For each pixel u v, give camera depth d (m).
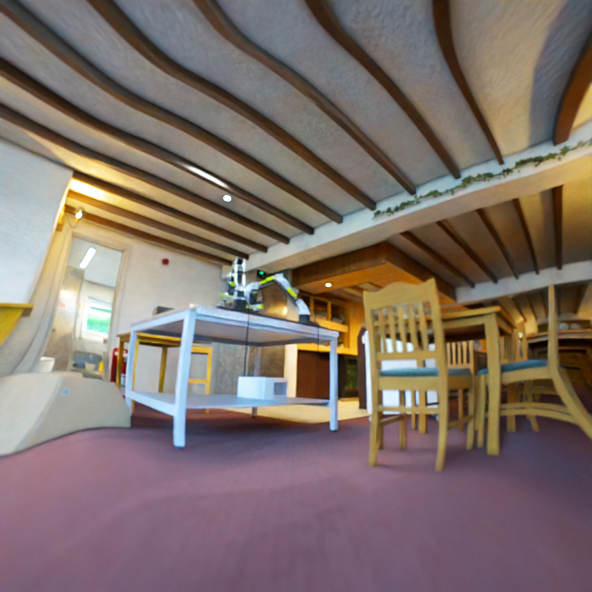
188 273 4.676
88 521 0.736
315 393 5.198
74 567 0.640
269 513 0.751
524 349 2.232
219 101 1.919
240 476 1.121
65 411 1.412
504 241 3.976
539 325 9.328
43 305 3.057
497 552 0.662
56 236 3.274
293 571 0.531
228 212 3.408
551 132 2.066
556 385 1.277
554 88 1.788
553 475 1.116
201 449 1.526
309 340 2.710
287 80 1.769
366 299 1.558
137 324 2.252
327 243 3.627
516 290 5.200
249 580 0.521
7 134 2.299
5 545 0.782
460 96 1.830
